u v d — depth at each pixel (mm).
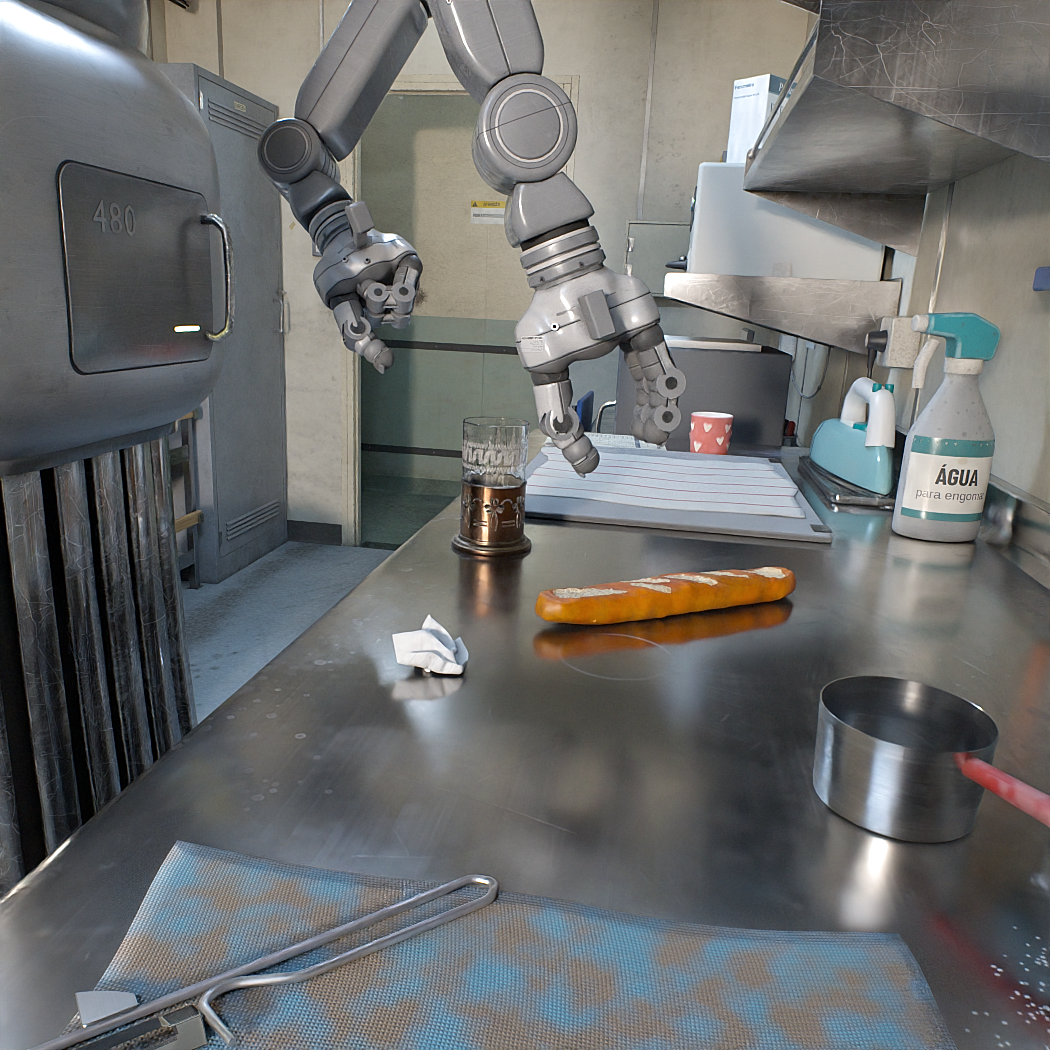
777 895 360
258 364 3613
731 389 1709
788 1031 291
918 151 1062
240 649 2827
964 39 717
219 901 339
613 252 3515
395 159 4715
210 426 3272
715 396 1718
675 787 438
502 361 4887
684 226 3371
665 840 394
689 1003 301
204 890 345
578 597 643
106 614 671
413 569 767
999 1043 292
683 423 1742
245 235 3409
